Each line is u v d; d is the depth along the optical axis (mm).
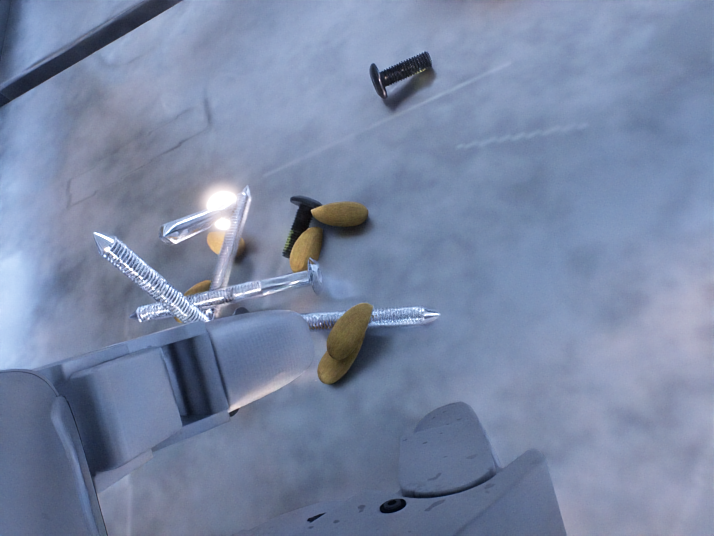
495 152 236
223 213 264
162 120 344
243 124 311
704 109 206
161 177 323
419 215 240
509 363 200
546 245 211
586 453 179
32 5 486
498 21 263
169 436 127
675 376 177
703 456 166
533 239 214
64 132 386
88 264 320
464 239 226
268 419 232
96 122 374
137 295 293
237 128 312
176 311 211
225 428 239
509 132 237
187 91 345
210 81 339
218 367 143
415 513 73
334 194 264
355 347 215
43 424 71
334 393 224
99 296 305
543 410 189
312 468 215
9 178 392
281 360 153
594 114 224
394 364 218
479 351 206
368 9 304
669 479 167
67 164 369
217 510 225
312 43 313
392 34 289
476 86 254
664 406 175
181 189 312
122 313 293
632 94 220
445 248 228
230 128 314
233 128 313
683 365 177
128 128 356
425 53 264
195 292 266
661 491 167
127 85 376
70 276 322
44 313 319
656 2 232
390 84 269
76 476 74
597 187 211
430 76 267
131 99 367
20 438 63
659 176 203
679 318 183
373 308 231
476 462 83
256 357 148
